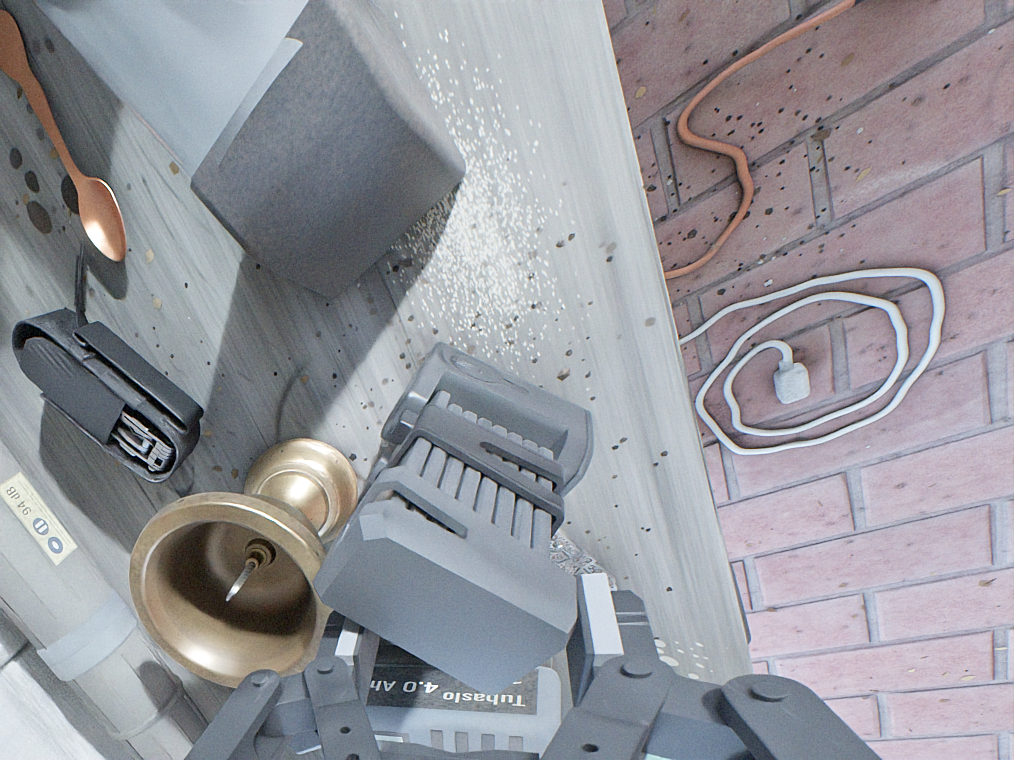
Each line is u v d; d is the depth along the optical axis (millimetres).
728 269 667
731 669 271
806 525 781
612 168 190
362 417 281
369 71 158
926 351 632
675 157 634
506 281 221
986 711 815
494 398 210
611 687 116
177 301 289
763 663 917
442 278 230
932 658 806
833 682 886
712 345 714
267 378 291
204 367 304
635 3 584
